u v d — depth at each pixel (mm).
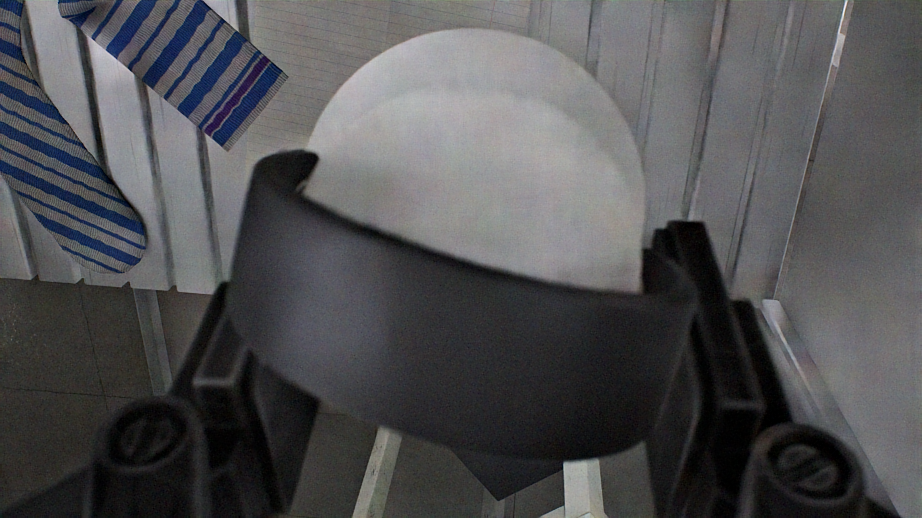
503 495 1391
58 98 646
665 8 570
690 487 100
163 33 609
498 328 65
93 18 609
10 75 637
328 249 67
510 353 65
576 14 577
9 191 692
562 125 97
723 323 99
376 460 1227
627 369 71
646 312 70
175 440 89
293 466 112
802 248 621
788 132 601
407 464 1797
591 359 68
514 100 97
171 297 1650
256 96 625
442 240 97
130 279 720
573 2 573
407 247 65
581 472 873
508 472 1366
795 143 605
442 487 1819
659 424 111
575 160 96
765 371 103
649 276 106
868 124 517
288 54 611
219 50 611
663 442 108
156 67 622
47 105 646
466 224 97
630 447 78
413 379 66
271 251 73
